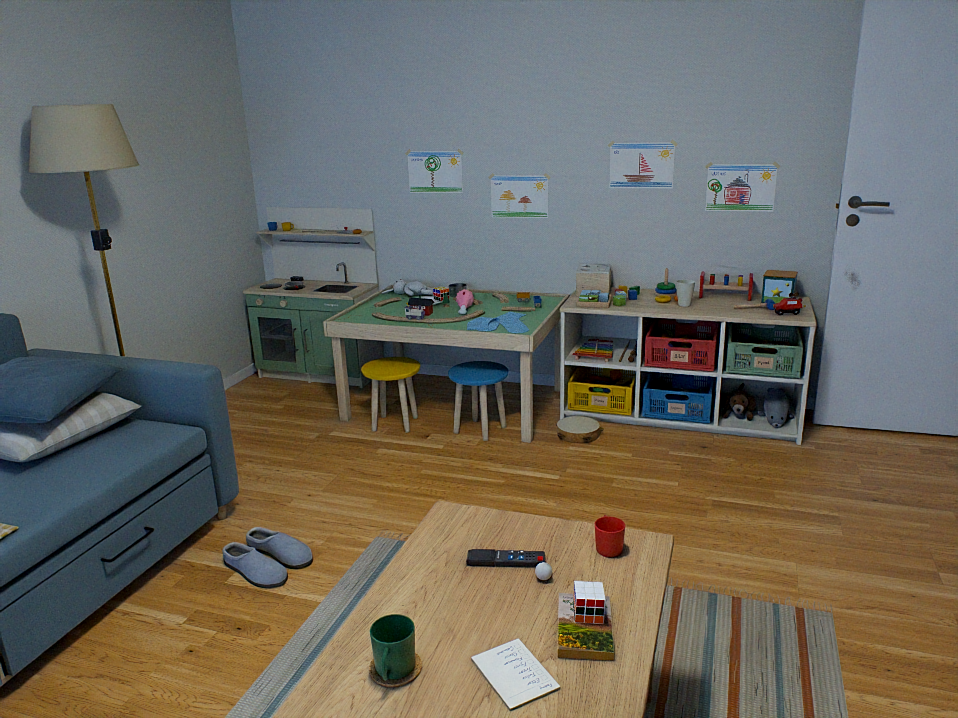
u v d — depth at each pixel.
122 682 2.066
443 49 3.684
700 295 3.515
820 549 2.553
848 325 3.290
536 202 3.776
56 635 2.115
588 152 3.618
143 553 2.413
